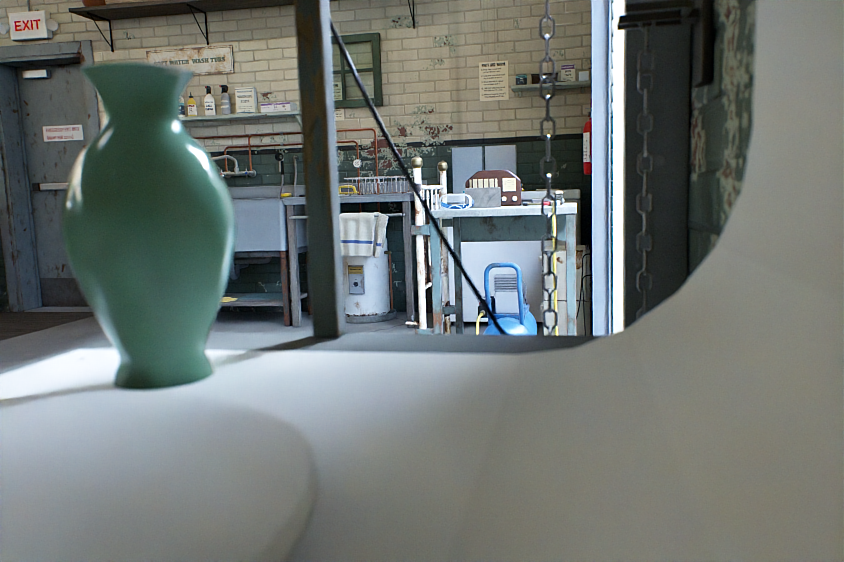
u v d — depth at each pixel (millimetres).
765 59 490
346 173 5321
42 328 5201
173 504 260
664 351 436
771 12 476
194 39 5429
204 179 508
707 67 852
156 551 227
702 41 850
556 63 4913
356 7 5147
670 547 231
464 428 407
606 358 497
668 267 1043
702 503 247
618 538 250
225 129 5471
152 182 482
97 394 414
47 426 357
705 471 266
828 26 369
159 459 306
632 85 1022
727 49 771
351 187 5211
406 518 298
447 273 3702
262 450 312
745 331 358
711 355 372
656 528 246
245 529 239
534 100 4973
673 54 1006
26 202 6091
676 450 299
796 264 353
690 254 1026
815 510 202
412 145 5191
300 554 272
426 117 5144
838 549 182
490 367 543
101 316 508
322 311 679
